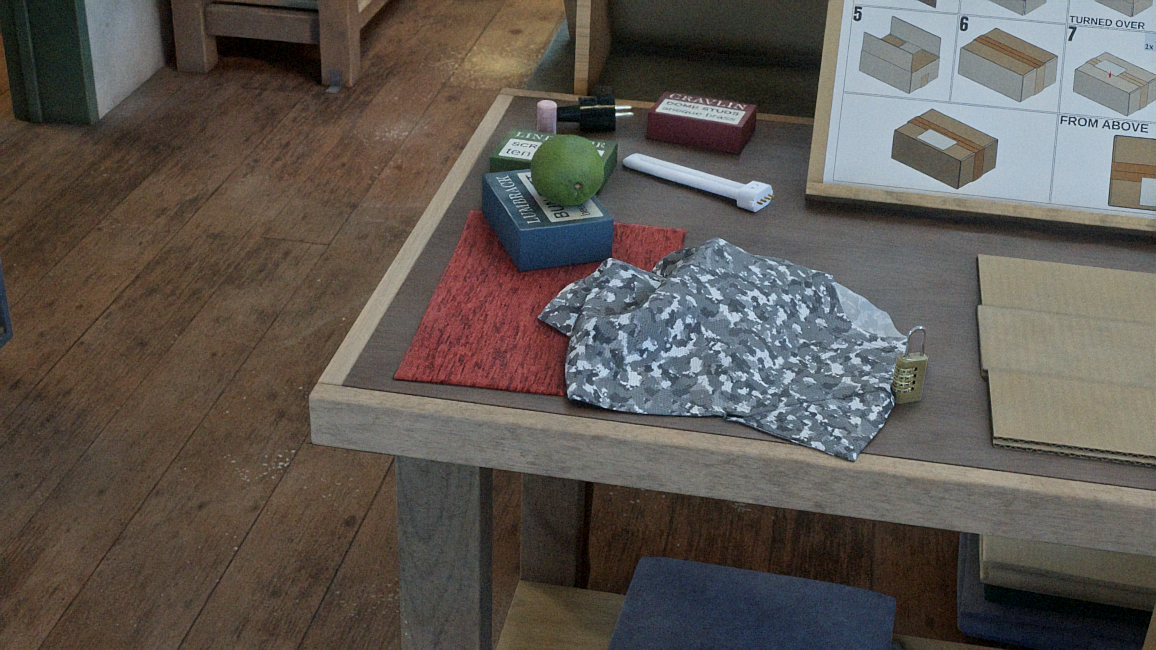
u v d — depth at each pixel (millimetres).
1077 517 1078
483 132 1594
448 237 1384
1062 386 1181
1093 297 1307
